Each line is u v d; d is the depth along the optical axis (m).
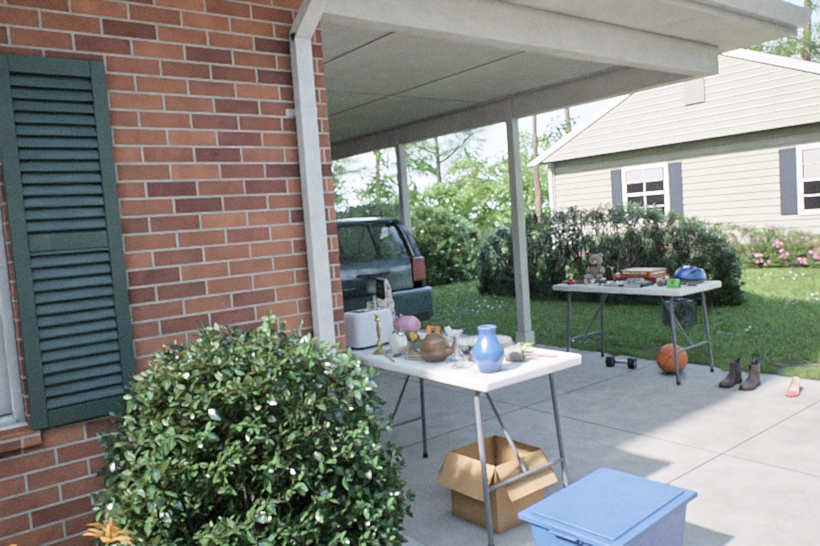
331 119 7.409
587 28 4.225
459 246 13.909
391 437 4.317
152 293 2.585
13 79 2.277
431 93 6.318
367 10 3.189
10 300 2.343
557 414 3.044
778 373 5.185
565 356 2.966
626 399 4.784
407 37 4.344
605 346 6.605
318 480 1.984
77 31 2.412
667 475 3.395
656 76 5.525
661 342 6.549
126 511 1.911
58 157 2.359
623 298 9.048
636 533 2.222
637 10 4.115
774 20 4.737
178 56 2.637
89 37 2.437
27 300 2.301
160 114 2.596
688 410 4.428
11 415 2.411
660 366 5.396
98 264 2.454
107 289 2.470
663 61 4.762
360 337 3.457
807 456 3.509
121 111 2.508
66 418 2.382
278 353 2.307
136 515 1.907
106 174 2.453
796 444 3.688
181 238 2.652
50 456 2.373
